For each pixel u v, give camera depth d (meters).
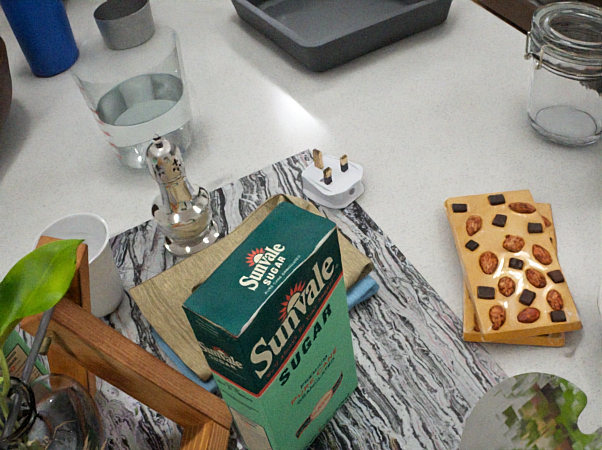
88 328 0.413
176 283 0.578
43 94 0.818
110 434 0.518
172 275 0.580
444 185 0.636
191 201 0.578
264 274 0.361
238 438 0.505
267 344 0.372
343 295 0.427
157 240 0.634
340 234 0.579
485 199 0.592
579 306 0.541
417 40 0.789
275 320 0.368
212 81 0.781
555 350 0.520
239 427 0.464
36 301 0.314
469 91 0.719
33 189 0.705
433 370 0.521
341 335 0.449
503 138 0.668
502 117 0.688
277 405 0.415
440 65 0.753
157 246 0.629
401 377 0.521
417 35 0.796
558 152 0.650
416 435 0.491
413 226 0.610
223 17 0.873
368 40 0.759
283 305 0.369
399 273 0.579
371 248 0.599
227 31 0.848
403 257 0.589
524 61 0.746
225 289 0.359
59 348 0.419
